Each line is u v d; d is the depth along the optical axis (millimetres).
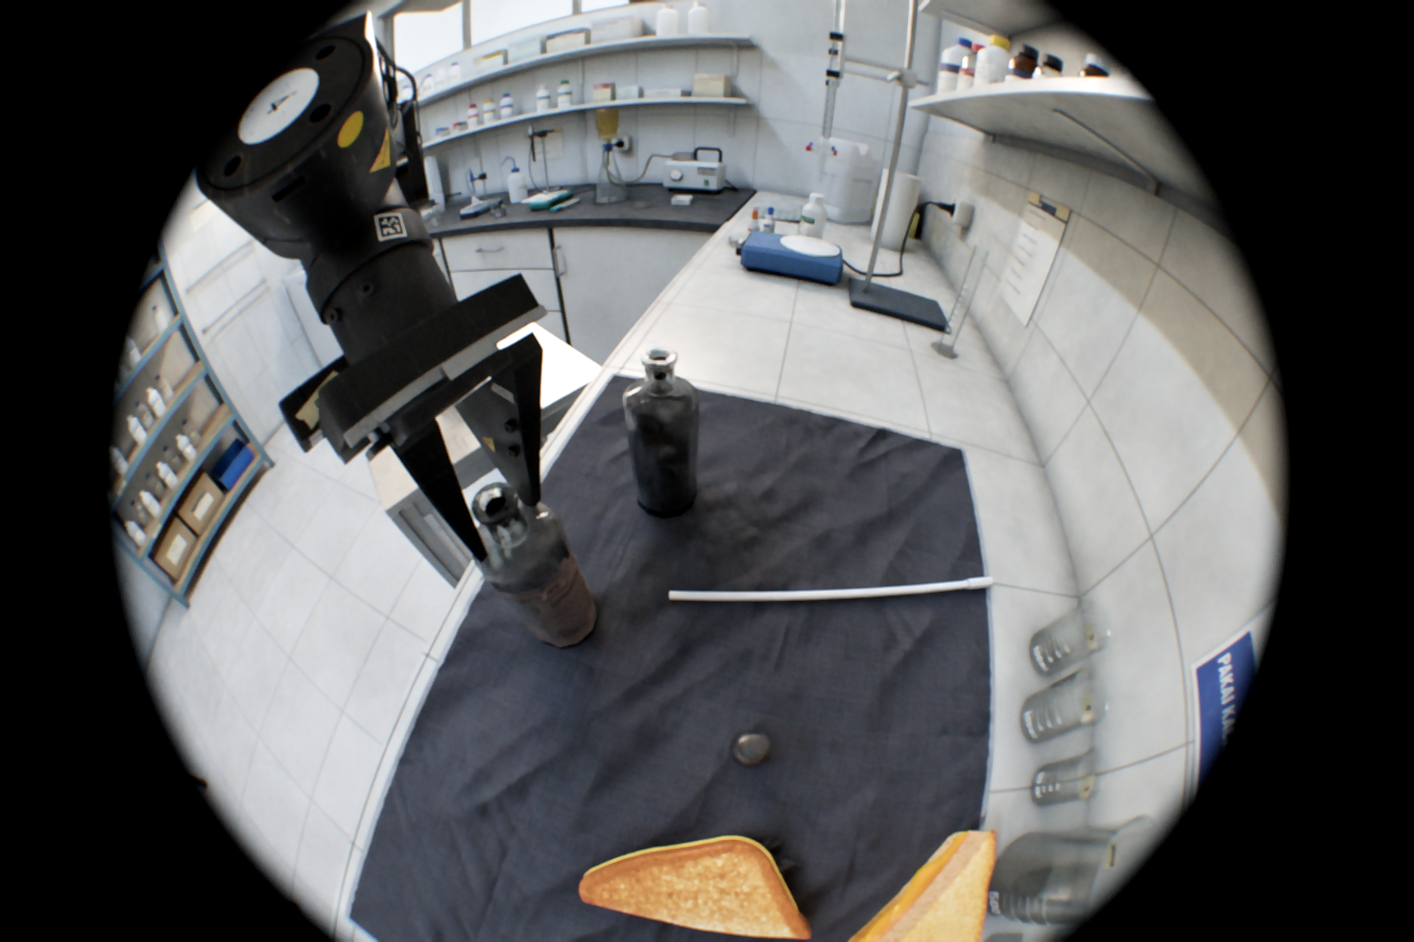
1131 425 259
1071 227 338
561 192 1245
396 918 109
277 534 1247
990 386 543
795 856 188
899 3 602
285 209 51
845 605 316
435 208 1360
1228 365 113
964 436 459
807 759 237
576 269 1219
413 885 138
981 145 584
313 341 1799
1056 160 328
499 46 961
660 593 322
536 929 138
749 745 199
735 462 416
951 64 420
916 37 701
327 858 471
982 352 615
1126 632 216
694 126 1243
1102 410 312
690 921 140
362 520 1350
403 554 1270
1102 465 306
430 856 161
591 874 158
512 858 175
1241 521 99
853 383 515
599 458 414
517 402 164
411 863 151
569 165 1457
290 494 1405
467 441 506
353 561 1224
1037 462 436
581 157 1420
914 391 514
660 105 1190
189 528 967
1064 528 362
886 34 737
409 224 115
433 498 140
